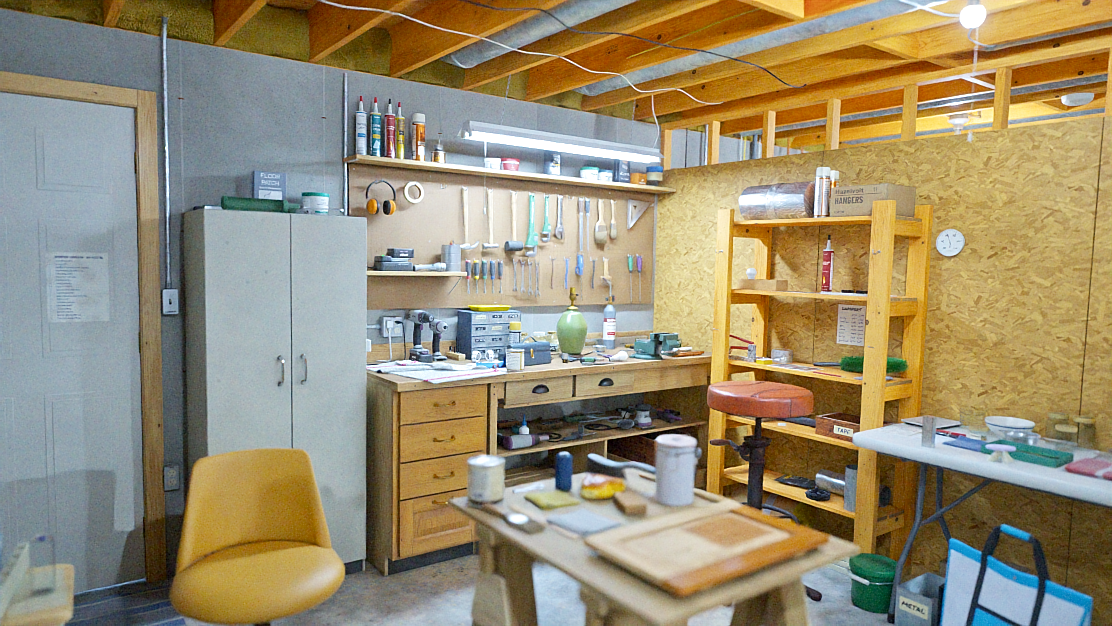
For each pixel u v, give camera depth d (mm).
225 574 2206
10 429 2852
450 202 3865
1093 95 3684
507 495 2212
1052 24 2739
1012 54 3220
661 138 4750
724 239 3860
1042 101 3912
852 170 3660
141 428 3123
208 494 2395
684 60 3371
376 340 3707
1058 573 2980
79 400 2977
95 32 2906
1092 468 2502
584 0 2650
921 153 3379
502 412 4194
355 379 3216
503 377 3400
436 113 3805
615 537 1793
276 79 3324
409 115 3717
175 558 3230
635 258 4673
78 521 3008
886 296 3151
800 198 3587
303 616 2900
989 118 4436
